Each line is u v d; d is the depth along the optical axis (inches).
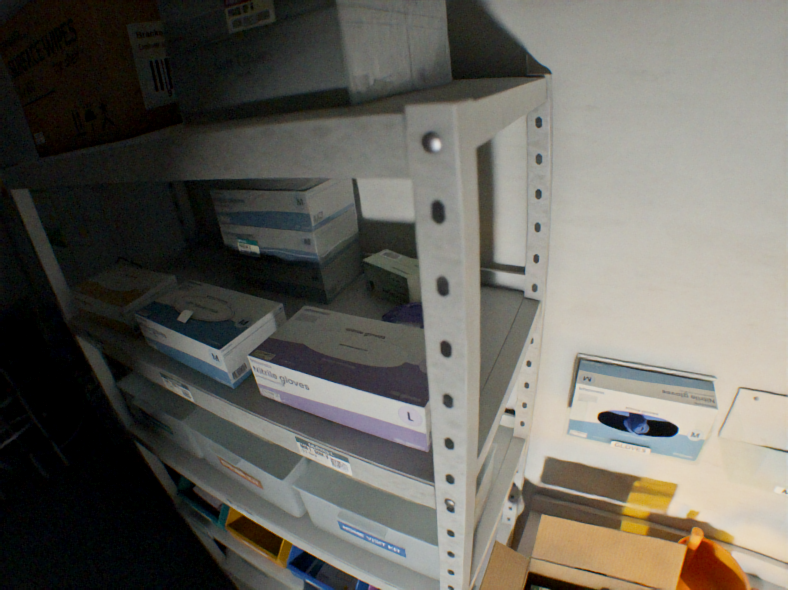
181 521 75.81
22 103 23.95
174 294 26.54
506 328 23.29
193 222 41.31
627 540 24.26
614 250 23.27
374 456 16.68
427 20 15.66
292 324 21.62
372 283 28.17
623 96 19.27
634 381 24.26
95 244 59.57
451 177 9.23
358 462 16.78
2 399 81.51
